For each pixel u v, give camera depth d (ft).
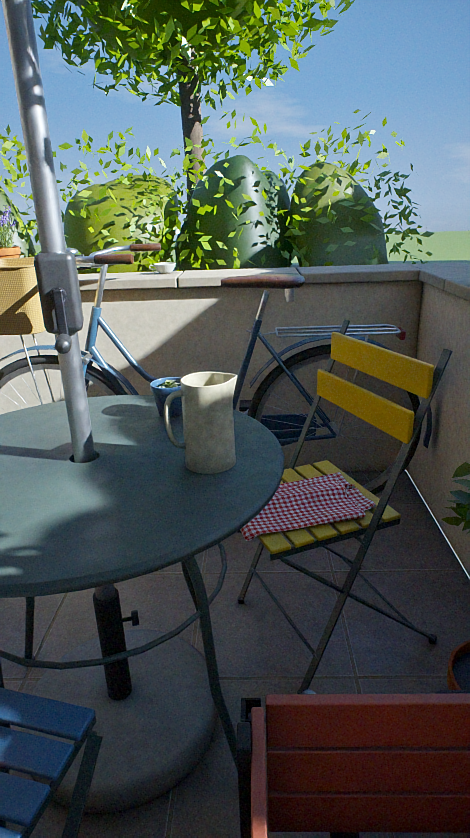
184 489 3.127
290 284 6.018
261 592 5.820
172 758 3.832
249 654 5.017
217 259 10.987
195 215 11.386
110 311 7.562
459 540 6.195
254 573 5.524
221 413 3.187
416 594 5.708
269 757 2.296
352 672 4.786
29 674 4.890
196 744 3.965
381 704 2.172
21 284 5.817
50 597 5.860
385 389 7.880
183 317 7.568
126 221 10.879
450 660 4.006
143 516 2.865
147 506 2.961
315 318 7.528
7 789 2.404
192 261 10.974
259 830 1.741
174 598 5.777
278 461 3.430
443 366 3.923
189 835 3.582
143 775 3.723
